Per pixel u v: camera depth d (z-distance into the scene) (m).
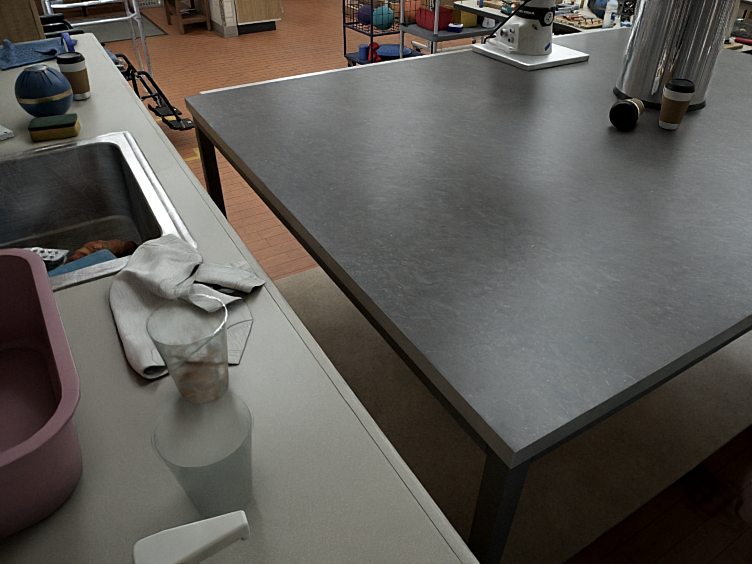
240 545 0.461
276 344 0.660
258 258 2.397
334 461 0.529
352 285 0.818
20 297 0.630
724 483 1.510
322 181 1.058
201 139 1.498
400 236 0.900
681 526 1.410
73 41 1.813
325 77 1.597
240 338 0.664
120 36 5.723
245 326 0.682
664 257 0.855
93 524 0.474
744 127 1.312
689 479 1.522
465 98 1.452
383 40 5.534
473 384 0.642
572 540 1.149
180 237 0.847
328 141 1.215
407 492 0.503
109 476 0.513
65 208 1.176
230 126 1.288
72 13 6.587
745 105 1.443
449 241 0.889
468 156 1.154
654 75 1.368
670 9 1.277
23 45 1.831
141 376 0.616
